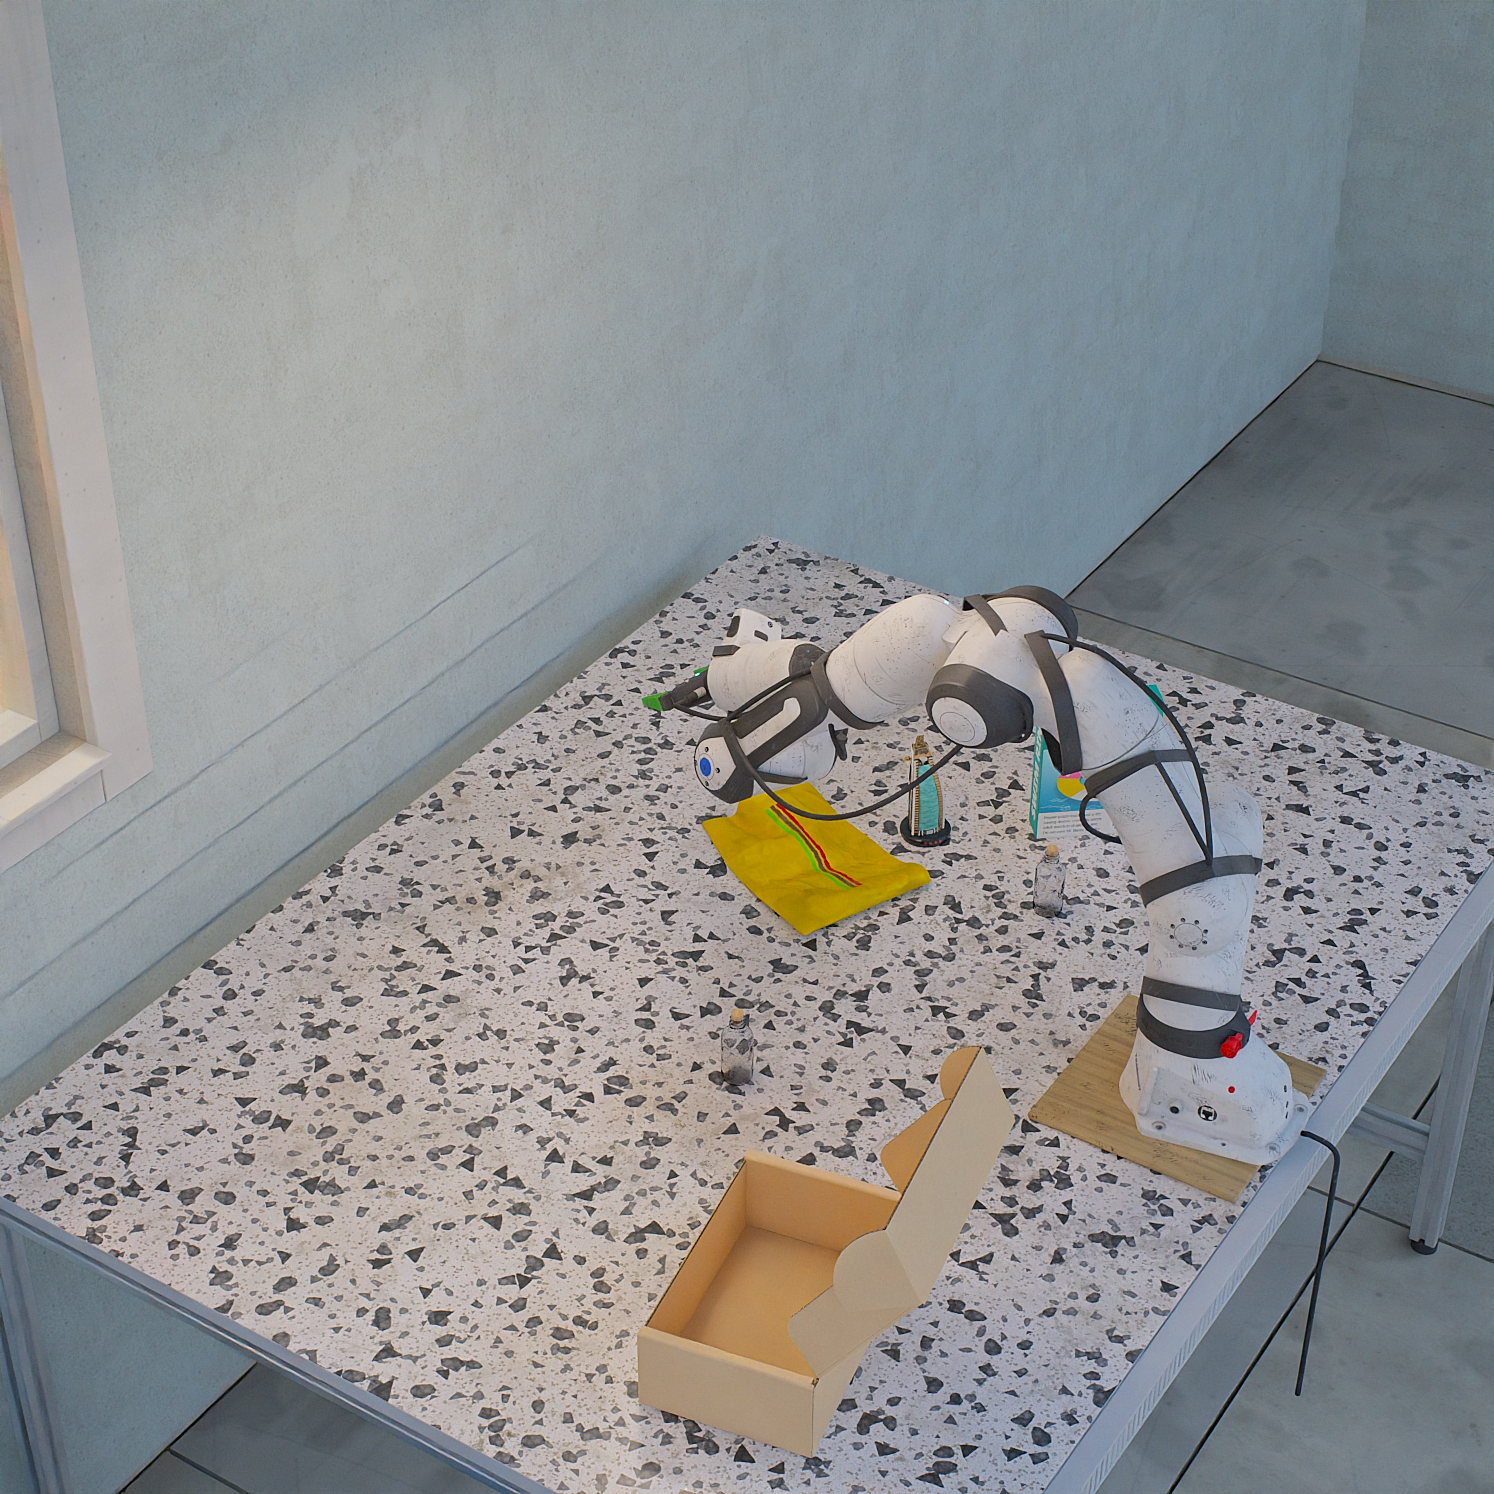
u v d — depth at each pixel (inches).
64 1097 128.61
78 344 120.46
